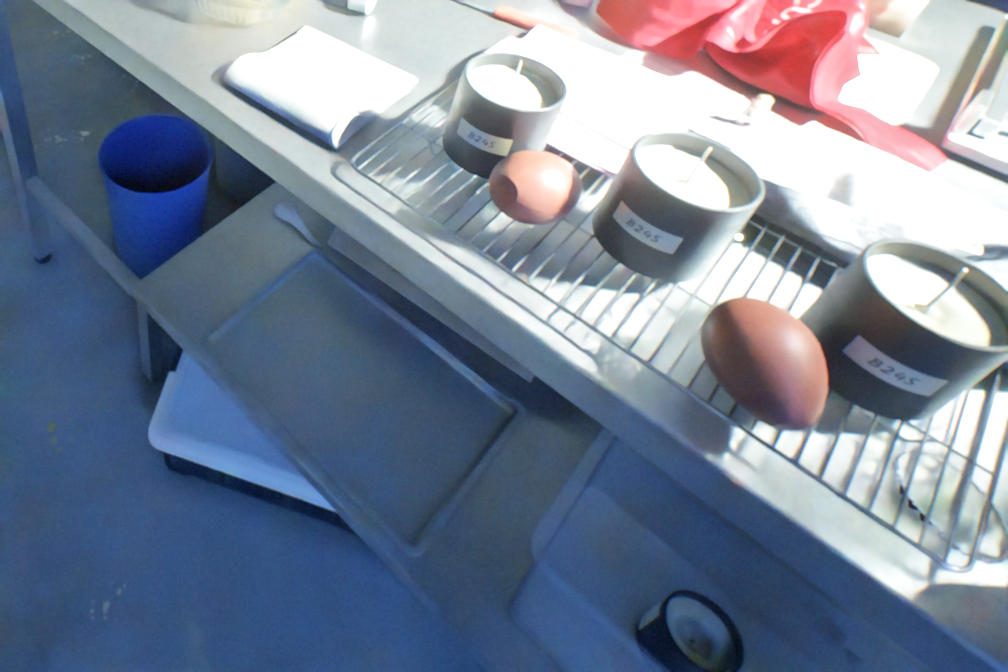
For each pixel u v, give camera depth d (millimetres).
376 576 1191
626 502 1014
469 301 561
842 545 428
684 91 721
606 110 677
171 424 1215
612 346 522
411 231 598
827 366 478
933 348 425
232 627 1137
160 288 1262
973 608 403
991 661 384
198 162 1590
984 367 423
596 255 583
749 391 447
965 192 642
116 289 1598
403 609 1159
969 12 861
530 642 892
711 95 735
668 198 501
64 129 2001
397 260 604
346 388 1124
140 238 1505
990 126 656
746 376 447
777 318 453
